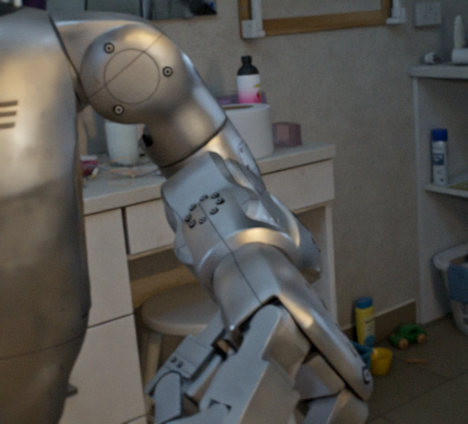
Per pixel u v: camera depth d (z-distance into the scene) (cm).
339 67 236.7
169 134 54.7
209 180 46.3
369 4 241.0
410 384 232.6
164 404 36.9
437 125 264.9
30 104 48.7
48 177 49.7
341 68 237.3
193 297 190.3
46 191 49.8
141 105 52.8
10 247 49.4
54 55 49.8
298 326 33.4
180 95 53.7
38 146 49.1
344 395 35.7
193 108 54.7
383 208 256.8
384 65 248.4
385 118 251.9
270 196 51.4
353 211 248.5
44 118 49.3
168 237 156.5
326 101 235.3
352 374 35.2
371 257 256.4
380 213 256.3
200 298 189.4
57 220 50.8
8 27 49.4
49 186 49.9
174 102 53.7
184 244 43.8
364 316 245.7
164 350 211.3
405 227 264.8
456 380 232.8
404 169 260.6
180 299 189.5
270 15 218.3
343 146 242.1
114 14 53.9
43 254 50.7
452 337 262.4
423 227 267.4
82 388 149.0
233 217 41.8
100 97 52.1
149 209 153.0
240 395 30.6
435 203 269.7
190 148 55.3
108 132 171.0
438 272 275.7
